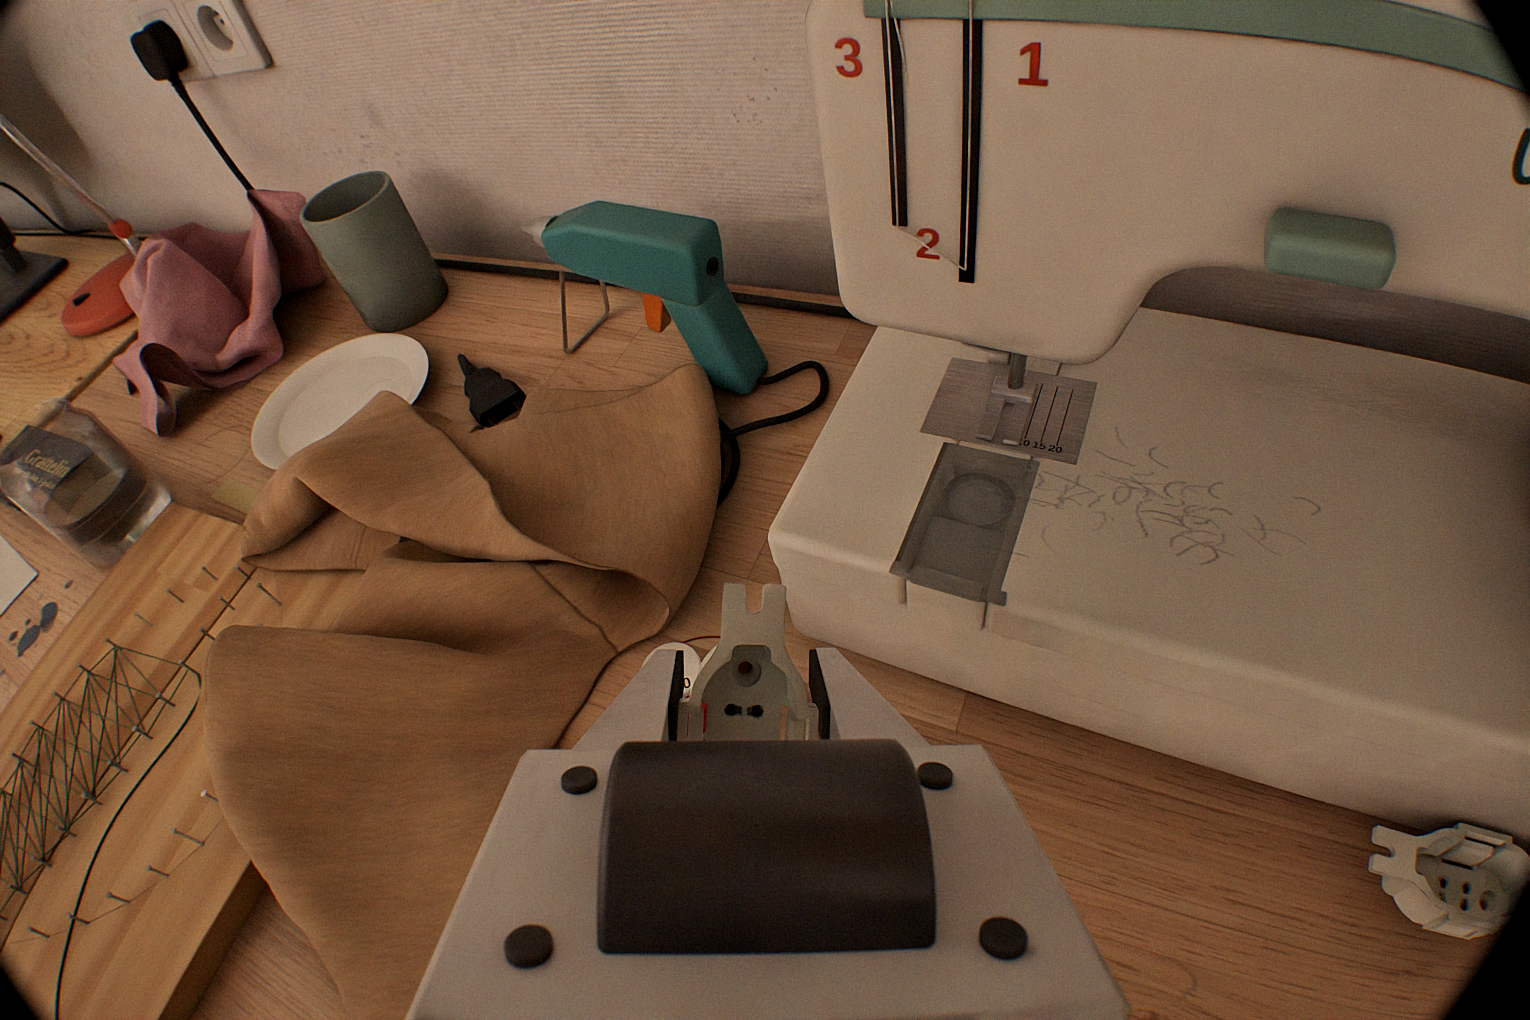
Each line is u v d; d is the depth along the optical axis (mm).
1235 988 232
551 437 440
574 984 86
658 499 383
